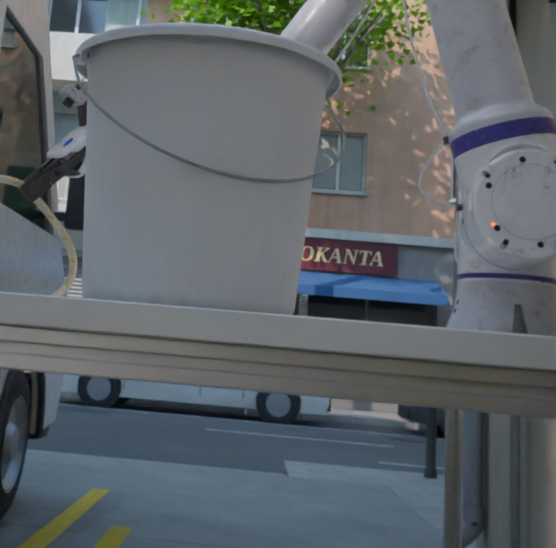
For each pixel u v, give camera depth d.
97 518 4.726
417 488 7.171
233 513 5.247
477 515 4.171
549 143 1.411
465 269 1.588
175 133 0.955
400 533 5.066
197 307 0.847
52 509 4.872
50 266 4.872
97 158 1.007
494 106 1.438
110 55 1.014
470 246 1.556
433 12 1.533
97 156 1.008
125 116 0.983
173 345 0.848
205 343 0.846
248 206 0.952
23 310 0.858
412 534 5.068
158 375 0.843
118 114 0.989
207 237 0.936
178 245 0.934
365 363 0.830
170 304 0.930
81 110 1.544
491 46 1.466
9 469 4.499
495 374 0.818
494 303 1.528
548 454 3.387
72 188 4.862
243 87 0.966
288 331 0.833
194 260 0.931
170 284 0.929
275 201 0.970
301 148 1.004
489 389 0.823
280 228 0.973
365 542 4.708
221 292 0.930
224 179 0.948
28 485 5.620
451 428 2.526
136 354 0.858
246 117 0.963
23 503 4.977
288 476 7.220
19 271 4.254
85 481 5.996
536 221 1.361
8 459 4.363
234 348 0.843
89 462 7.009
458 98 1.485
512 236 1.362
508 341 0.814
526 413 0.808
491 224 1.371
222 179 0.947
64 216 4.847
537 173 1.379
